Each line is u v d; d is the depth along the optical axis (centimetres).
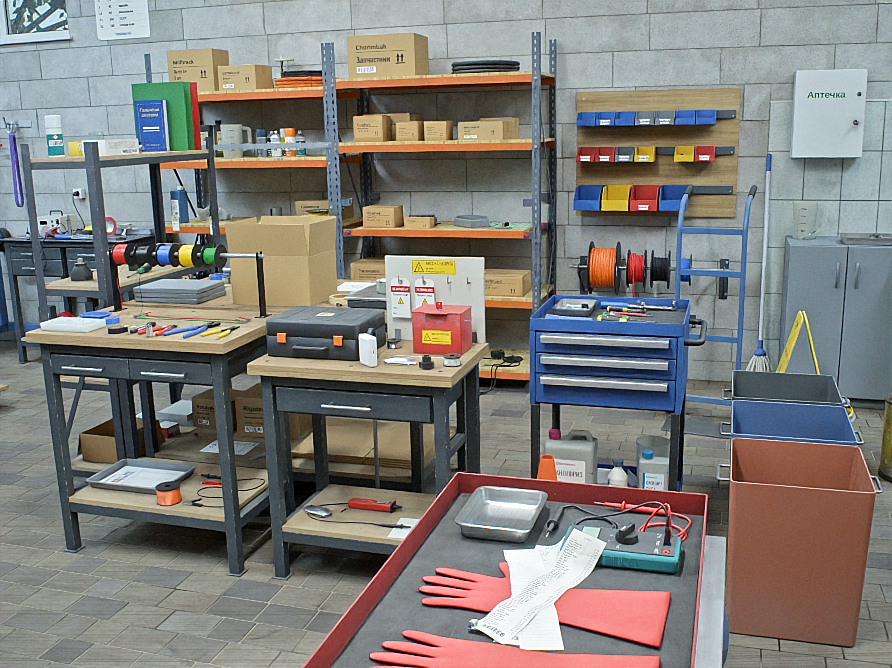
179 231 572.7
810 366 488.4
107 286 369.3
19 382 577.8
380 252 592.0
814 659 262.1
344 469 364.2
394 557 138.0
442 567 141.3
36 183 658.6
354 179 585.9
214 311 350.5
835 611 265.6
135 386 563.2
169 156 406.5
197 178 614.7
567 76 532.5
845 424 323.4
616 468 333.1
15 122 651.3
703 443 442.1
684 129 518.6
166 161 404.5
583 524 155.2
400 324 327.0
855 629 265.6
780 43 495.1
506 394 529.8
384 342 319.7
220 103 601.3
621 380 315.5
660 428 465.1
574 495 163.6
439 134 516.1
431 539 151.0
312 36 572.4
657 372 312.4
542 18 529.3
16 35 651.8
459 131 512.5
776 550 266.3
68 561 333.4
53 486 405.2
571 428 468.3
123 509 329.6
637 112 514.3
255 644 277.4
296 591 309.3
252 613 295.5
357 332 297.0
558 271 560.3
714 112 510.0
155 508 325.1
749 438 300.6
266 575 320.7
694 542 147.5
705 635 123.4
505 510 161.2
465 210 569.0
